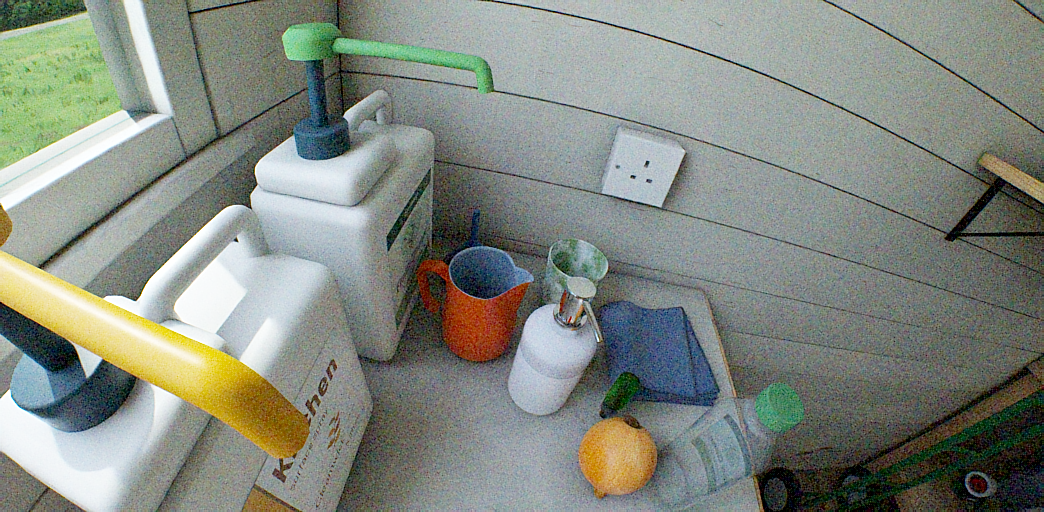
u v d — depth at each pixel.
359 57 0.420
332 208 0.269
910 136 0.360
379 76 0.436
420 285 0.414
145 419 0.104
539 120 0.452
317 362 0.213
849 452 1.058
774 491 1.026
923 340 0.611
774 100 0.381
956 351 0.623
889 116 0.353
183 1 0.187
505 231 0.574
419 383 0.398
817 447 1.025
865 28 0.299
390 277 0.343
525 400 0.378
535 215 0.548
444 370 0.416
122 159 0.178
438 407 0.380
